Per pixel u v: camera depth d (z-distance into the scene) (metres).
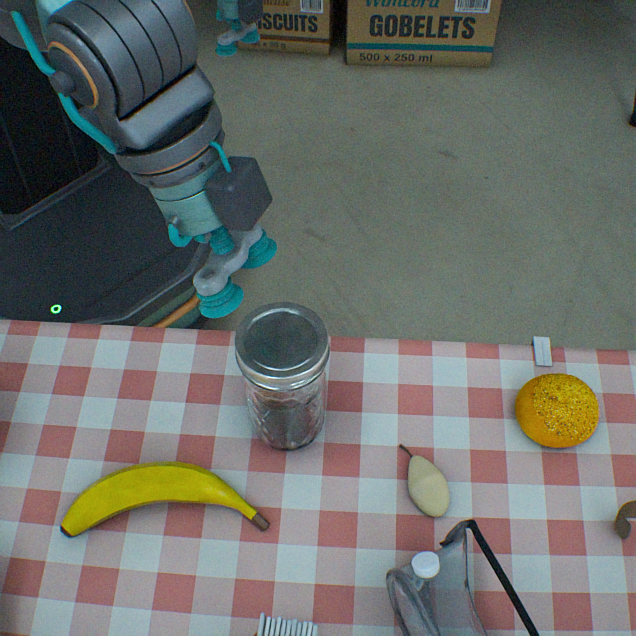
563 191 1.926
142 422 0.725
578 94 2.144
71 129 1.475
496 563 0.591
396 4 2.043
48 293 1.422
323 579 0.642
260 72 2.187
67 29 0.409
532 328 1.692
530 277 1.771
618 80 2.186
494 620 0.621
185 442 0.713
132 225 1.515
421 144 2.017
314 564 0.650
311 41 2.200
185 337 0.778
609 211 1.889
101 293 1.422
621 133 2.054
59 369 0.757
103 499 0.648
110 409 0.732
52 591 0.633
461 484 0.690
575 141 2.031
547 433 0.692
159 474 0.659
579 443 0.699
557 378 0.713
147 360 0.763
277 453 0.708
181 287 1.452
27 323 0.788
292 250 1.814
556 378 0.712
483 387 0.746
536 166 1.975
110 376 0.753
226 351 0.769
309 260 1.797
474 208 1.890
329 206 1.892
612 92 2.153
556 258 1.803
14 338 0.777
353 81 2.163
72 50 0.412
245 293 1.744
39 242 1.493
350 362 0.762
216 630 0.617
